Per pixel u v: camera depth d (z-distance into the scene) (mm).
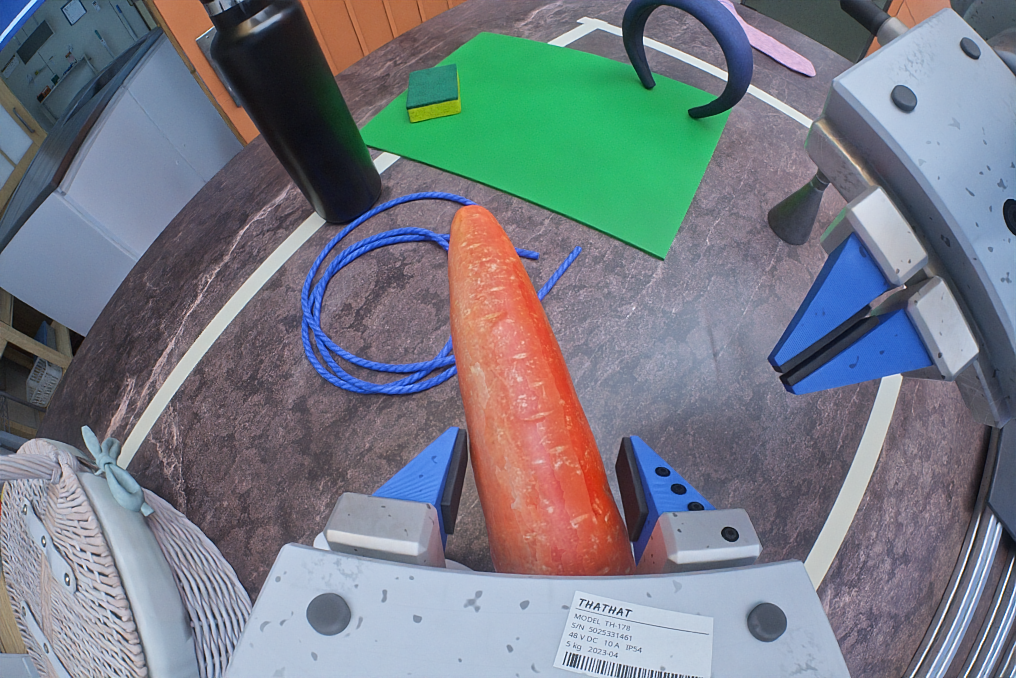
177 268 357
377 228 347
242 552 250
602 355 293
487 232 112
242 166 407
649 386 283
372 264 333
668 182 344
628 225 328
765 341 290
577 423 97
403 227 346
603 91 399
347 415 287
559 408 95
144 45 702
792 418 267
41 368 995
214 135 1211
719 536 64
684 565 61
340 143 275
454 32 482
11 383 905
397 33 686
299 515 261
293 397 294
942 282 52
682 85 403
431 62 450
